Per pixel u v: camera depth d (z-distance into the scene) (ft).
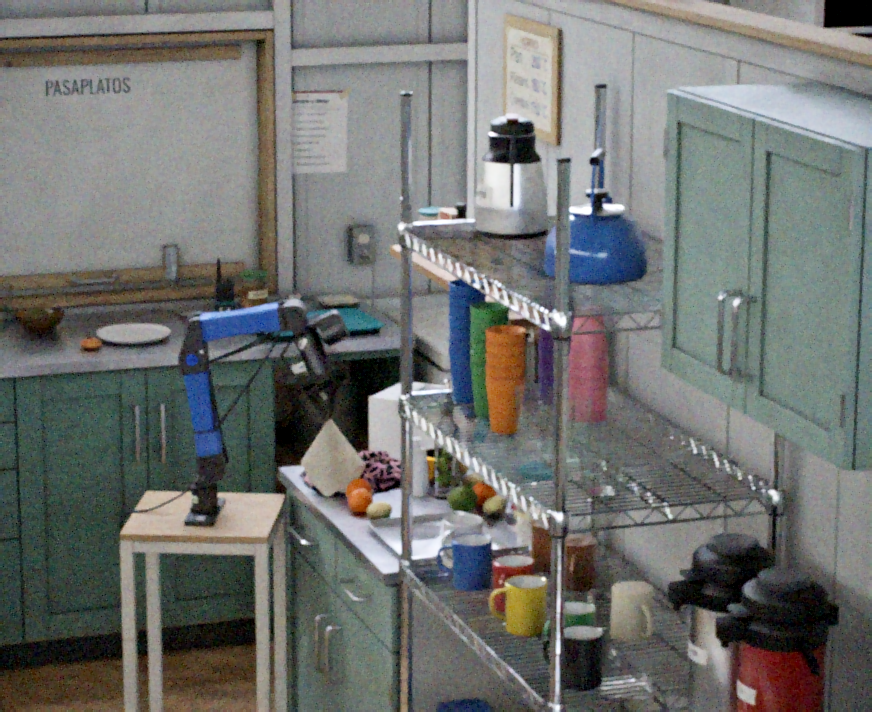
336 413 26.452
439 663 18.031
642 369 17.208
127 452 23.871
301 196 26.081
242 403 24.155
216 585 24.472
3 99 25.038
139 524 19.450
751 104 13.564
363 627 18.523
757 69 15.211
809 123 12.896
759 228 13.189
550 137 18.433
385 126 26.204
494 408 16.304
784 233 12.966
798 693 13.901
